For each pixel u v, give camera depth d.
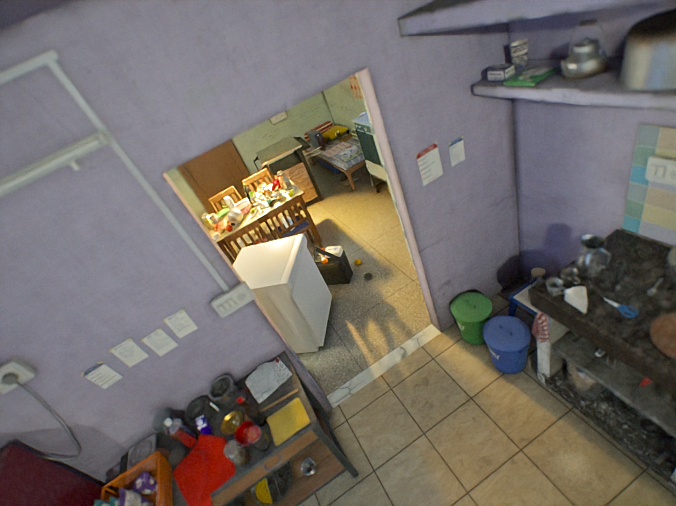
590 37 1.525
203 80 1.366
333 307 3.465
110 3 1.157
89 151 1.286
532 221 2.458
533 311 2.361
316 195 5.271
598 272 1.684
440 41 1.713
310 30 1.449
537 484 1.864
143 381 1.840
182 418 2.038
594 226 2.031
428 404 2.399
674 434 1.474
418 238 2.237
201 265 1.696
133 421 1.923
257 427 1.666
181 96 1.358
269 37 1.397
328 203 5.201
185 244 1.618
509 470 1.955
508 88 1.646
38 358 1.560
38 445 1.745
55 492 1.669
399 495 2.051
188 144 1.442
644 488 1.705
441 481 2.030
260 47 1.399
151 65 1.277
